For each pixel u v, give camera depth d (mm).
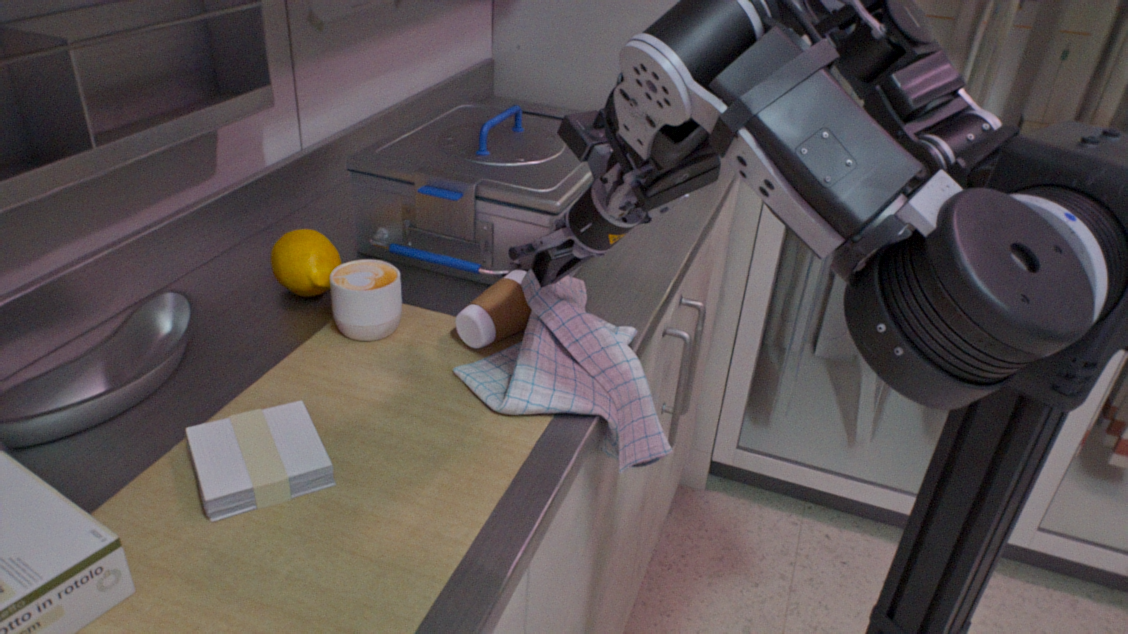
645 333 962
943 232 443
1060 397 538
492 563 650
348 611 602
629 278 1074
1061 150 530
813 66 477
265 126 1106
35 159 793
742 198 1677
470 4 1579
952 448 669
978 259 435
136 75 888
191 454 709
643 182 699
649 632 1698
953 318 443
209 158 1023
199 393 811
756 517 2003
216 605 600
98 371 790
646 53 487
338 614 599
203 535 655
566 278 944
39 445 734
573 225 780
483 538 672
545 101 1726
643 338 954
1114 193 505
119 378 808
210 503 658
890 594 753
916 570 723
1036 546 1818
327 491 705
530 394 803
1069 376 594
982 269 432
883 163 470
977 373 462
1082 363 599
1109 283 491
